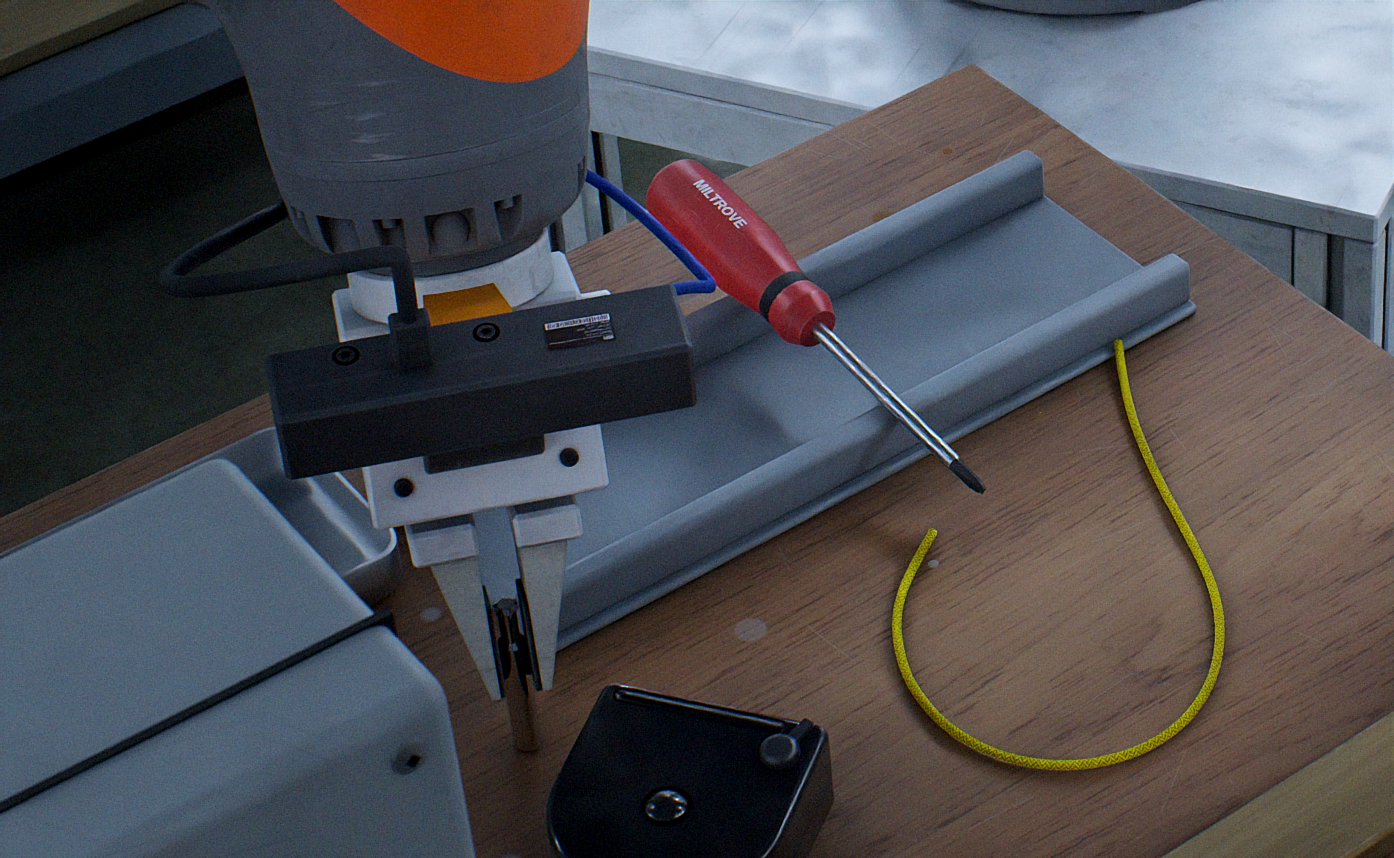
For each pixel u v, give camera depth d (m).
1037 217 1.428
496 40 1.063
